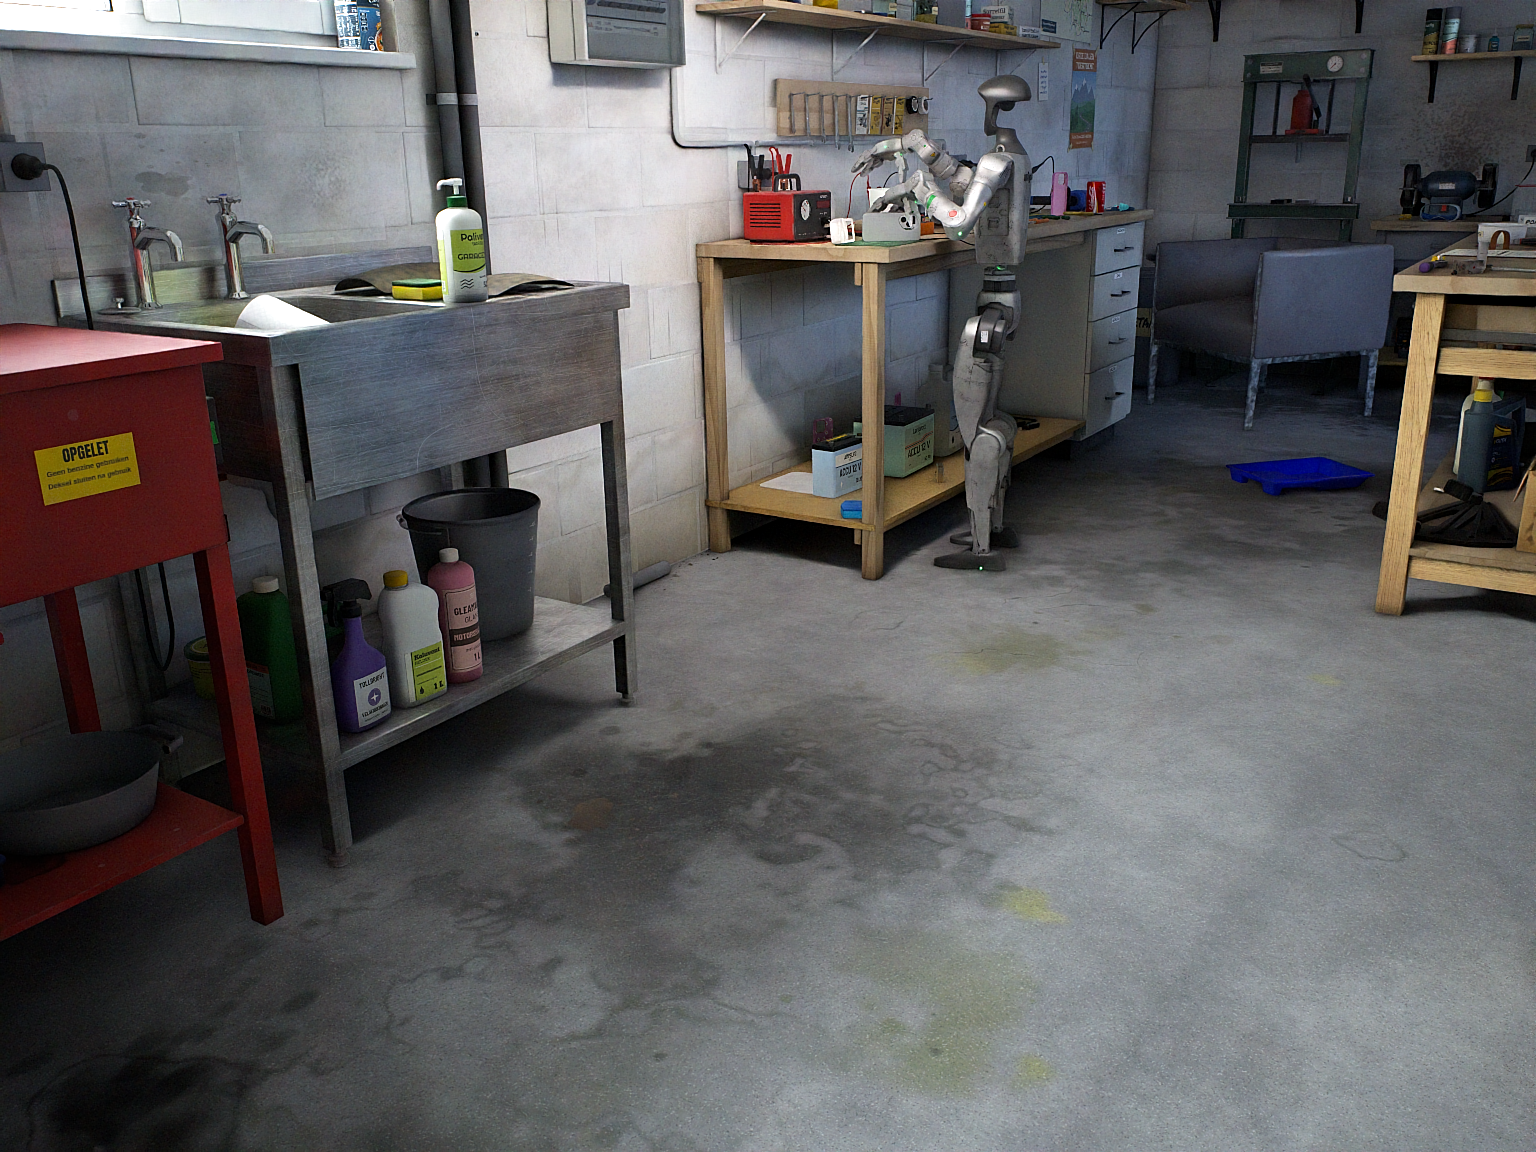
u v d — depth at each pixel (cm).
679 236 360.0
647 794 244.9
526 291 252.1
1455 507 353.2
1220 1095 164.8
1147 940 197.1
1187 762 253.5
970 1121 161.2
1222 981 187.1
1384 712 273.9
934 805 238.8
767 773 252.2
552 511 333.4
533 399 241.0
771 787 246.7
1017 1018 180.0
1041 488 458.1
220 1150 158.8
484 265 231.6
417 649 233.6
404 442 216.7
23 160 205.7
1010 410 505.3
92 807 187.4
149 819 198.3
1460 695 281.6
